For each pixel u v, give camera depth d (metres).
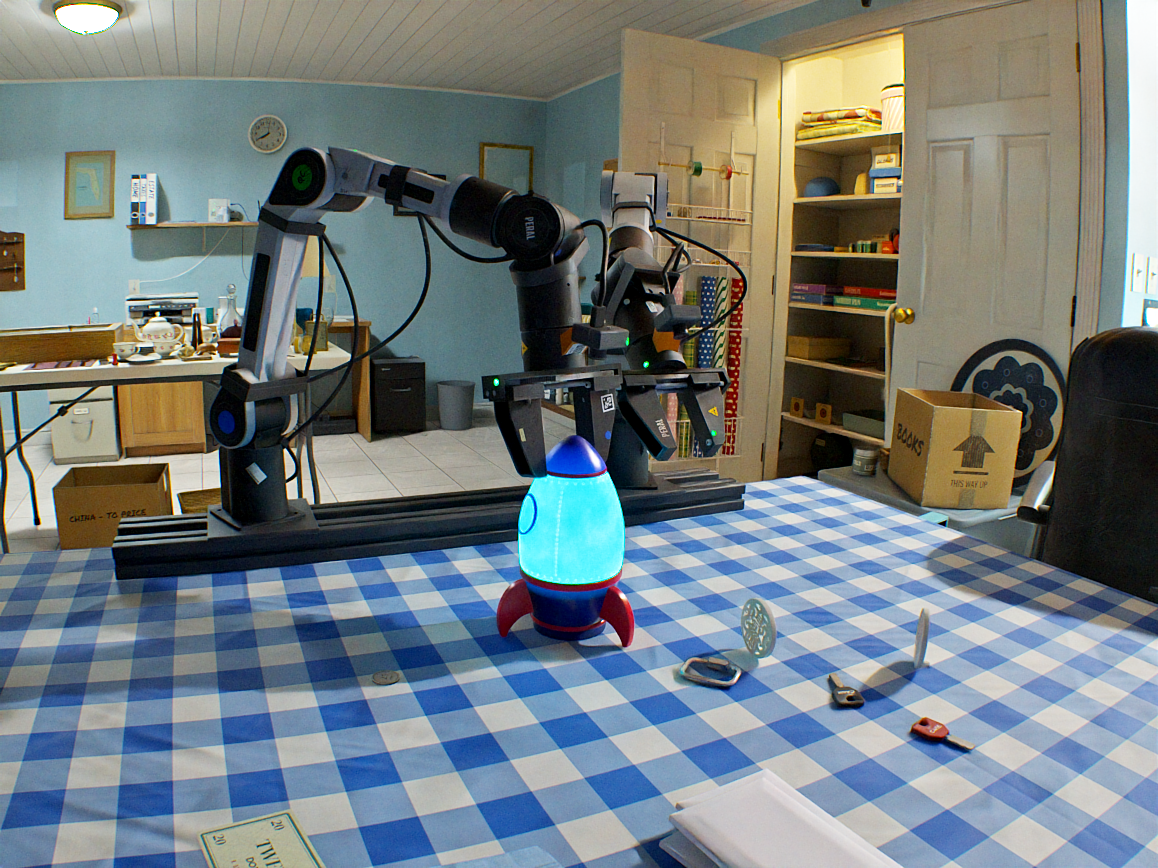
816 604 0.814
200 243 4.577
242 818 0.439
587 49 4.077
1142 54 1.877
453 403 5.116
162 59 3.855
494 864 0.420
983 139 2.373
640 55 2.994
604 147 4.728
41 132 3.968
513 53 4.183
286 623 0.727
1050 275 2.204
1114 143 1.933
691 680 0.655
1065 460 1.116
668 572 0.903
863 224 3.930
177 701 0.565
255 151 4.621
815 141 3.649
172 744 0.506
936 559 0.944
